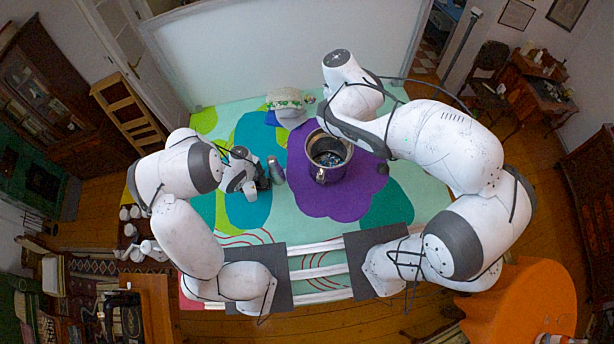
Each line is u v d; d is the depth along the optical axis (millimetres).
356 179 1068
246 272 511
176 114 1991
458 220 236
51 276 1055
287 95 1196
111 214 1843
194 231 373
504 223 215
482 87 1799
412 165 1092
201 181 374
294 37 975
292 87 1290
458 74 2074
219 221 998
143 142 1897
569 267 1366
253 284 499
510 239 216
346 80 494
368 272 837
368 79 475
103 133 1485
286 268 864
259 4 783
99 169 1873
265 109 1268
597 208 1152
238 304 742
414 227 920
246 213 1012
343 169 982
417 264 433
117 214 1844
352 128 412
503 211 221
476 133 232
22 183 1214
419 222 968
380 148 365
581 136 1622
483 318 872
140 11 1836
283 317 1489
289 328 1452
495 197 237
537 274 821
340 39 1015
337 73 484
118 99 1510
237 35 907
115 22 981
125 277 944
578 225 1554
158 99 1658
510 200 226
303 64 1141
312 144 956
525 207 222
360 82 475
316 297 823
